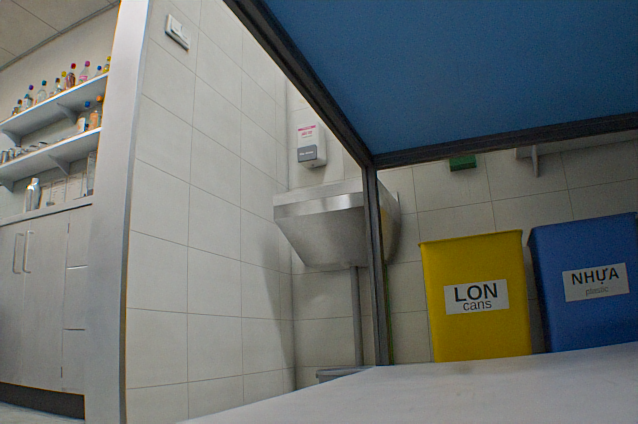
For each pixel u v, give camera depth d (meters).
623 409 0.299
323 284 1.913
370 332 1.787
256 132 1.859
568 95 1.006
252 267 1.669
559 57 0.855
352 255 1.668
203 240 1.408
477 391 0.533
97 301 1.068
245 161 1.738
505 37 0.797
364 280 1.849
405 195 1.868
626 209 1.515
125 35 1.283
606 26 0.747
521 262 1.308
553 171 1.656
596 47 0.814
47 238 1.797
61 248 1.743
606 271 1.201
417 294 1.753
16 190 2.981
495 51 0.841
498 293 1.311
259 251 1.737
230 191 1.604
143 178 1.189
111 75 1.258
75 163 2.754
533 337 1.548
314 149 1.956
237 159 1.682
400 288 1.784
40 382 1.632
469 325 1.324
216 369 1.359
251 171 1.772
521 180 1.698
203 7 1.589
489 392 0.513
